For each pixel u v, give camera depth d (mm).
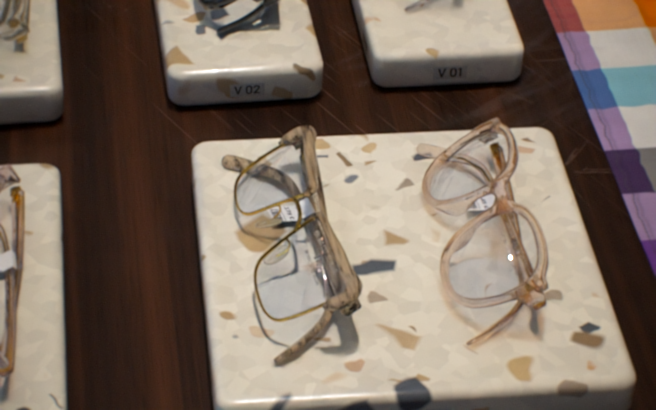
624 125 967
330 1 1050
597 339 808
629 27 1038
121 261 871
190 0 1004
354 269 838
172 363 820
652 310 858
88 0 1042
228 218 863
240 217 864
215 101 963
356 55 1009
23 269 830
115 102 968
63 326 804
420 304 821
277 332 804
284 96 967
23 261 834
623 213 912
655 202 918
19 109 939
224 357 790
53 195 870
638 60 1013
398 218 867
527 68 1005
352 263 841
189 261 873
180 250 879
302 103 973
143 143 942
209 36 978
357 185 885
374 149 907
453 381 784
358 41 1020
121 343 828
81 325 837
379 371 788
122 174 922
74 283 858
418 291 828
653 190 925
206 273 832
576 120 970
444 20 997
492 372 790
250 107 969
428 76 979
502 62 980
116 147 939
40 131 947
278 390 776
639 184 929
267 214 866
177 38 974
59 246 843
